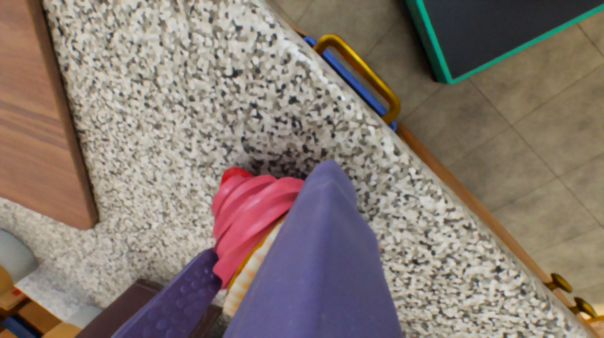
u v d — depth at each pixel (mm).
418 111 915
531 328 122
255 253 69
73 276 242
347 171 112
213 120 120
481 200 994
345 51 198
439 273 123
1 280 222
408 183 107
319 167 74
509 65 784
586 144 819
